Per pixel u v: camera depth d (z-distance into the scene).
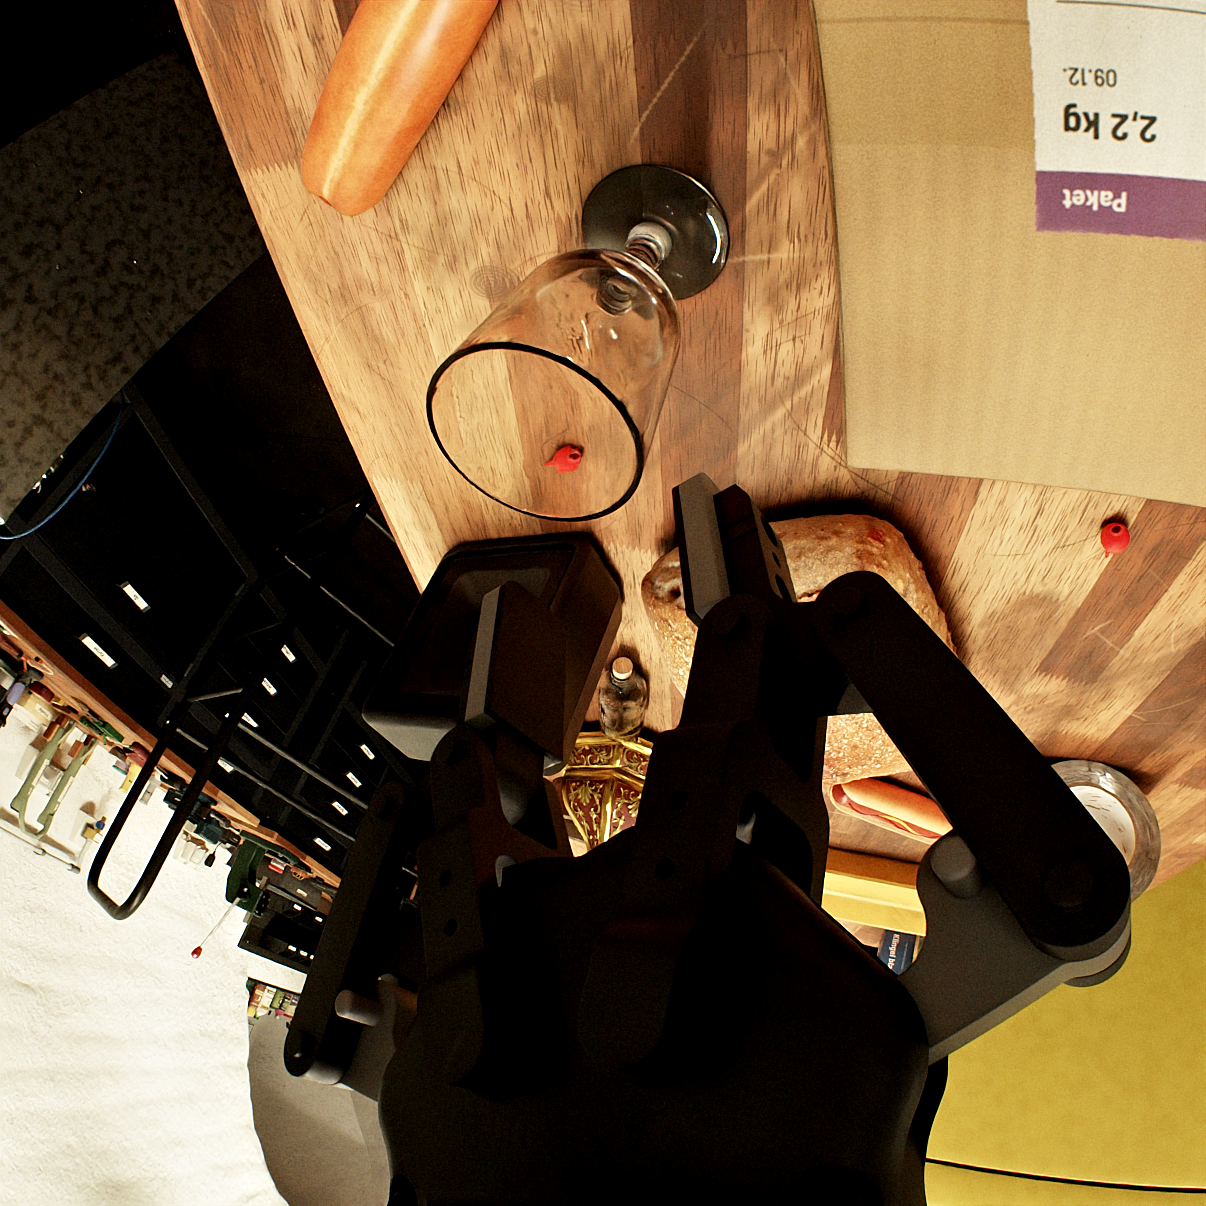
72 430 0.955
